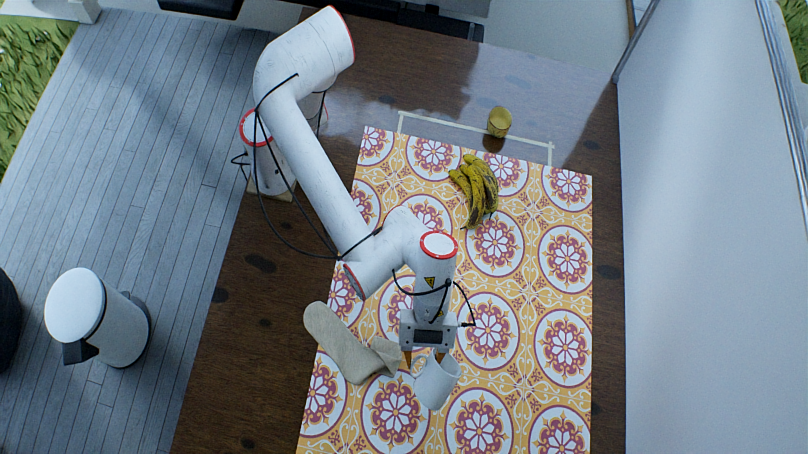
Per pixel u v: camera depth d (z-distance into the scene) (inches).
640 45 60.52
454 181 59.20
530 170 61.13
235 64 103.55
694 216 42.79
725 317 35.96
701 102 43.82
